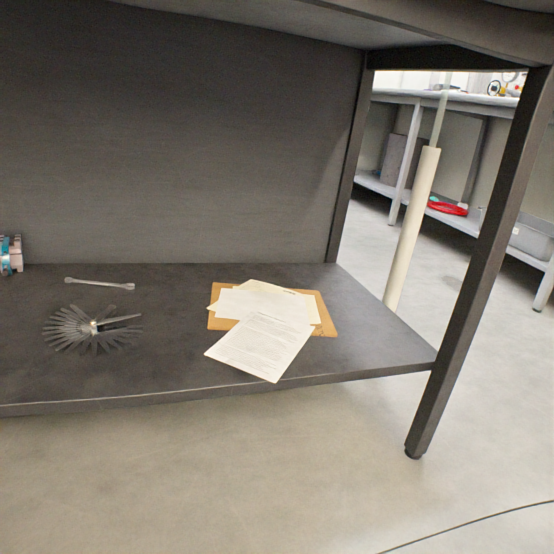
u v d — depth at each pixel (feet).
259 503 2.418
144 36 2.821
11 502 2.187
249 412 3.147
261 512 2.360
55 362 2.133
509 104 5.862
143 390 2.050
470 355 4.399
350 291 3.554
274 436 2.954
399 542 2.267
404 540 2.282
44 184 3.014
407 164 8.672
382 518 2.411
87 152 3.029
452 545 2.291
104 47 2.764
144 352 2.344
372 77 3.485
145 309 2.790
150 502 2.304
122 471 2.473
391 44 2.905
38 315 2.519
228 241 3.731
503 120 8.657
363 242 7.772
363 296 3.494
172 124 3.154
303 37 3.192
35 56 2.651
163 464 2.582
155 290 3.067
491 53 1.770
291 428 3.052
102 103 2.920
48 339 2.277
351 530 2.313
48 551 1.997
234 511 2.341
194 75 3.054
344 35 2.877
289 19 2.597
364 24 2.393
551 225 6.863
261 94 3.281
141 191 3.290
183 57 2.973
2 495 2.218
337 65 3.380
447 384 2.626
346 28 2.609
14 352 2.143
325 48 3.286
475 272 2.344
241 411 3.145
